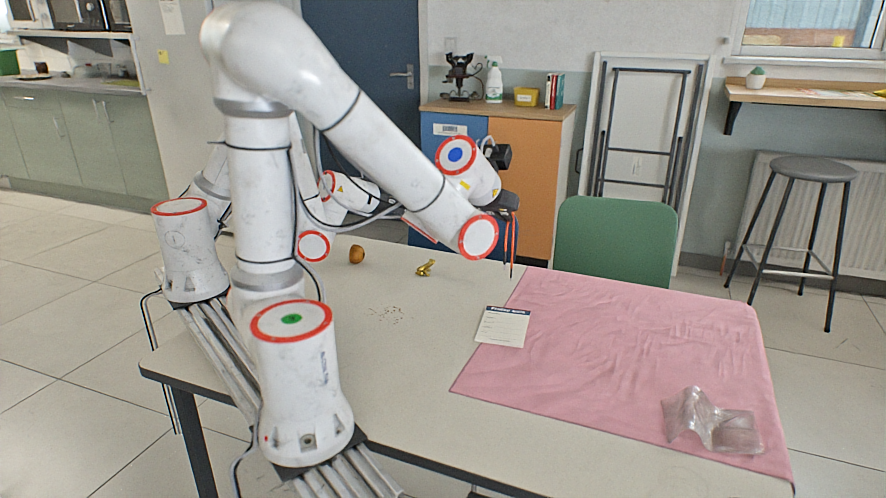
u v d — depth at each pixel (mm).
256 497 1677
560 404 982
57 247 3404
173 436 1914
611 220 1830
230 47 644
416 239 1880
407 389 1019
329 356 785
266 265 834
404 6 3218
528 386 1028
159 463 1800
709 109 2837
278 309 806
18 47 4538
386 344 1155
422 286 1396
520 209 3010
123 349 2397
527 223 3027
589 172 3069
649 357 1115
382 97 3498
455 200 830
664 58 2782
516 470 842
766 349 2418
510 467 848
